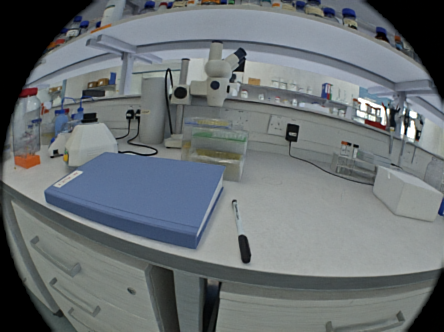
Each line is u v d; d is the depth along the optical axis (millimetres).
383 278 194
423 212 354
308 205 392
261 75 3616
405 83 599
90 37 557
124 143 795
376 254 238
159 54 1041
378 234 294
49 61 665
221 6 460
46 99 4137
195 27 634
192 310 297
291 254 241
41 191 288
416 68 409
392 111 626
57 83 4179
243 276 216
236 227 291
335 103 3395
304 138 863
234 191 420
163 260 226
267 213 343
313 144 863
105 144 459
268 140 890
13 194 273
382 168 478
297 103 3695
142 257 231
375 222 340
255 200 389
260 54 952
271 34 642
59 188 265
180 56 1112
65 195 252
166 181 328
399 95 701
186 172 366
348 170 798
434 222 350
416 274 185
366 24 617
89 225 235
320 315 269
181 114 780
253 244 256
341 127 814
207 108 883
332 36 509
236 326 301
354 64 708
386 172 452
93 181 302
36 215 327
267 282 214
